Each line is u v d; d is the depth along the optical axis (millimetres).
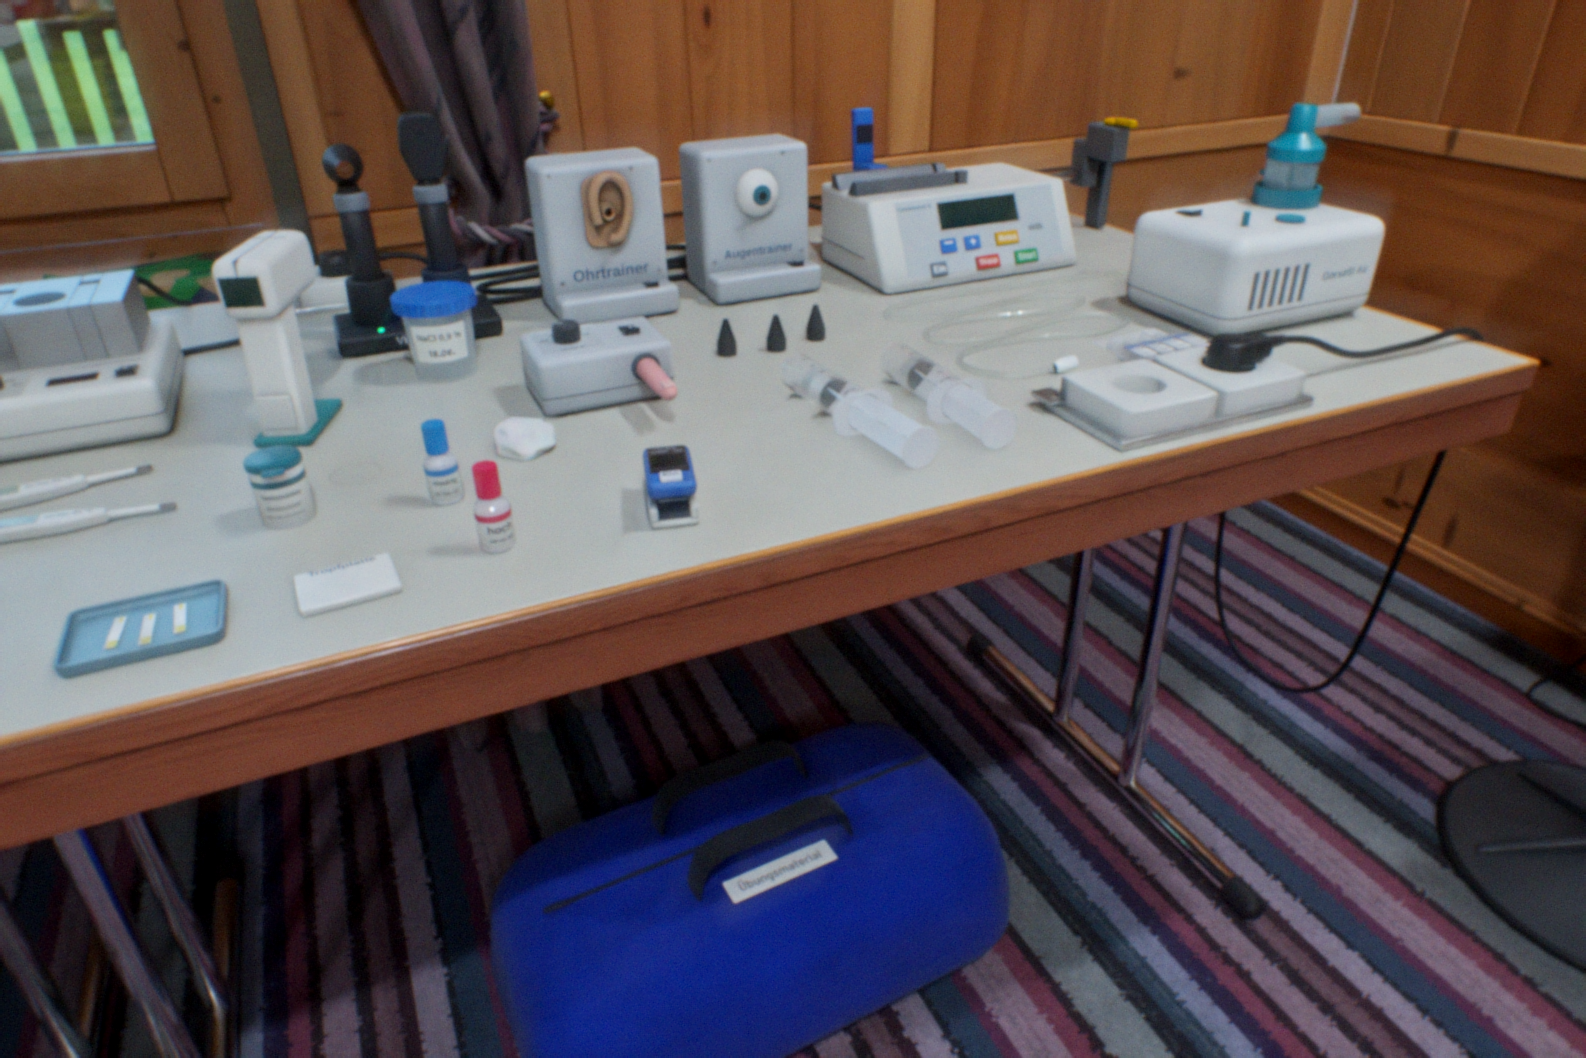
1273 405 797
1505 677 1678
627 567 624
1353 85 1842
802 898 1048
